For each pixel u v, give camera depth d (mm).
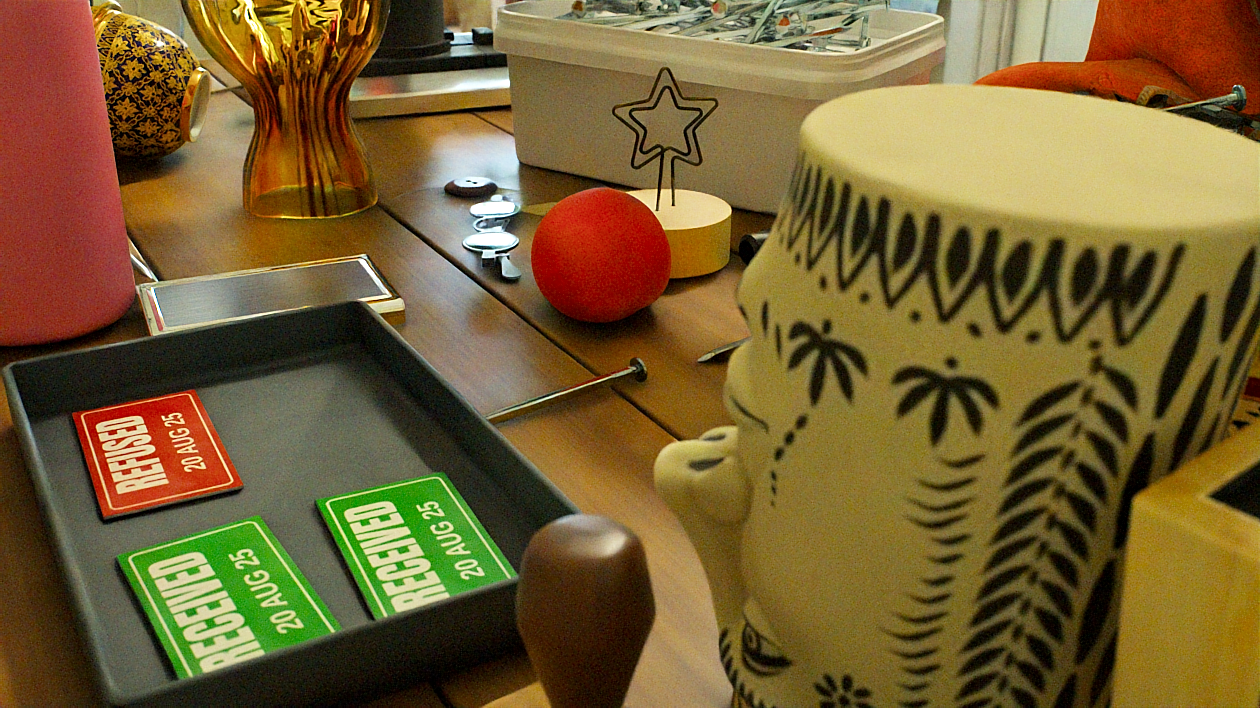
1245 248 210
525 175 714
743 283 261
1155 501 206
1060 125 258
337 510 380
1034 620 239
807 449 244
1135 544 210
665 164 675
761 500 263
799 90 609
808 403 240
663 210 583
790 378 243
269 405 447
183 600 338
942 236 212
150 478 396
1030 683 246
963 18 3448
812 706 263
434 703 310
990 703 248
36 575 358
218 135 786
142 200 667
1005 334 214
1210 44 504
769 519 261
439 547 362
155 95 693
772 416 251
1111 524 231
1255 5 517
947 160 231
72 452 415
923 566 237
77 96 473
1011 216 206
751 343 271
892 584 242
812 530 249
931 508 232
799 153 247
